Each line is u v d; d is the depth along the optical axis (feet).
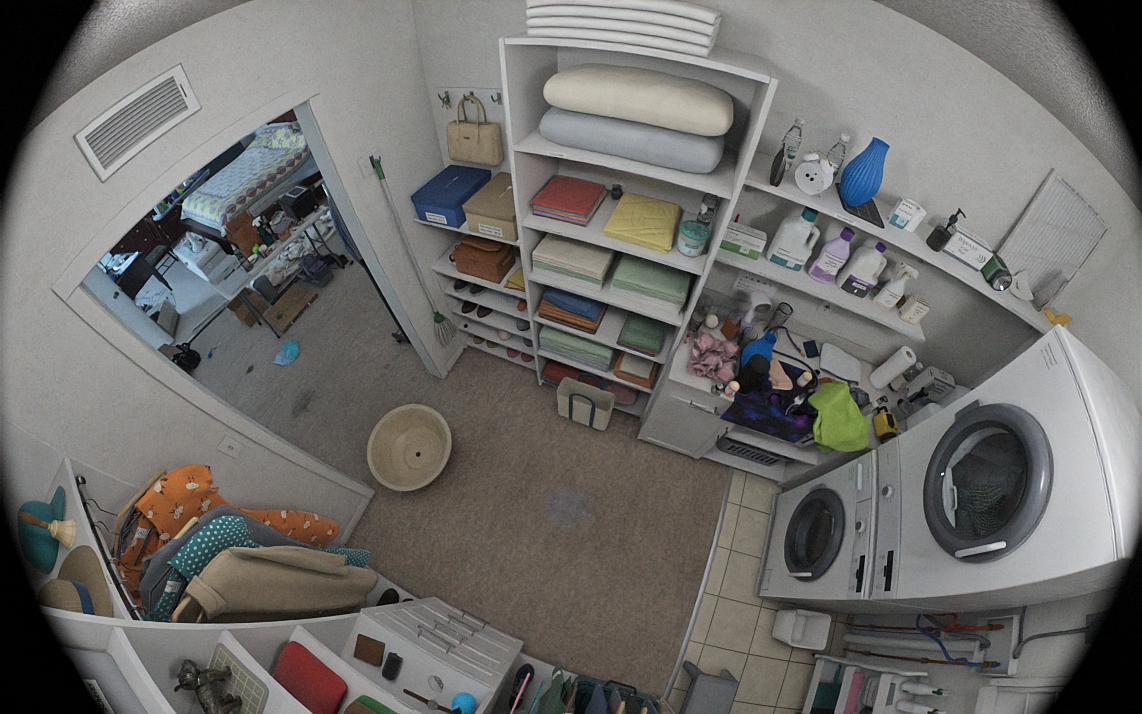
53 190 0.818
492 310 7.716
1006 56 0.942
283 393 8.019
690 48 2.276
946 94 2.075
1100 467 0.868
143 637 0.771
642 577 6.062
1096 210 1.425
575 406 7.277
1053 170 1.664
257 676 1.251
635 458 7.467
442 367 8.199
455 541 6.359
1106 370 1.259
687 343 5.555
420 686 2.739
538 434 7.745
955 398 4.357
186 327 9.283
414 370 8.584
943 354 4.469
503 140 5.020
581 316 6.010
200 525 1.967
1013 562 1.416
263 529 2.766
